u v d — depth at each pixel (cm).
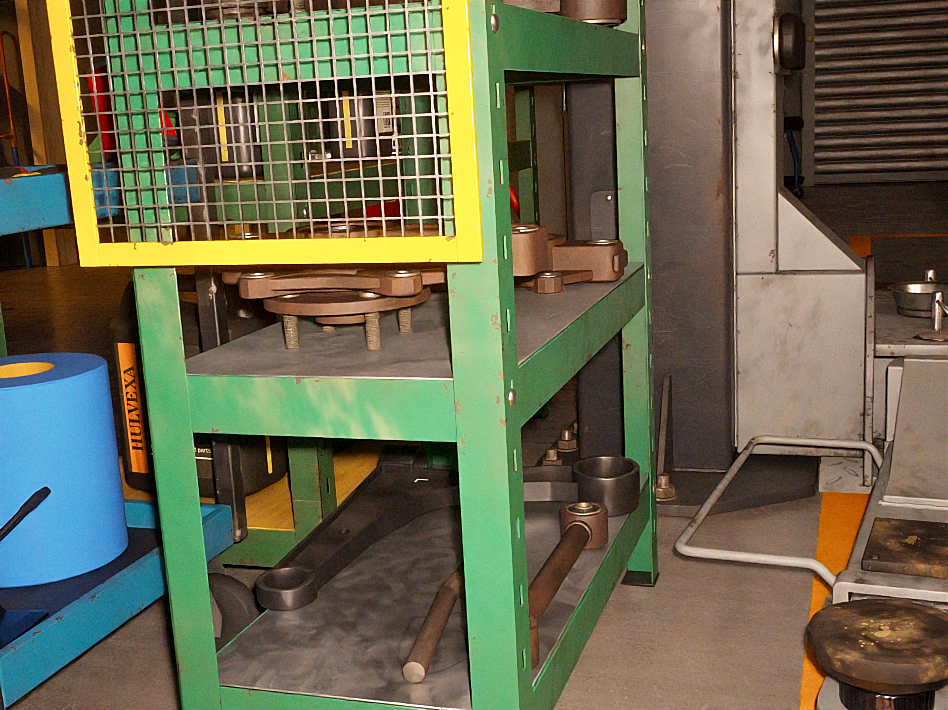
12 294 428.1
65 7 78.9
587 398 181.0
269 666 97.0
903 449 142.2
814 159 716.3
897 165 704.6
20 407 108.8
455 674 93.9
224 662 98.1
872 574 113.3
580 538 113.9
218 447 123.6
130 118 79.6
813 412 176.9
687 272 172.3
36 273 487.6
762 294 175.5
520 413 86.1
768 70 168.6
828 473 175.3
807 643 124.8
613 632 129.9
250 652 99.7
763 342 176.9
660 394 177.4
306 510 130.3
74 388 111.7
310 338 100.6
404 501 127.6
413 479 133.7
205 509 124.3
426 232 92.1
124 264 82.2
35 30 491.1
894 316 177.6
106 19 84.5
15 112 501.5
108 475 116.6
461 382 82.2
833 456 177.6
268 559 133.3
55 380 110.3
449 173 79.3
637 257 137.2
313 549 116.9
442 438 83.7
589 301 111.6
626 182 135.7
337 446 160.0
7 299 415.9
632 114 133.9
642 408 140.8
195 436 142.4
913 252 411.6
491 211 79.0
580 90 171.4
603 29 111.4
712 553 122.4
